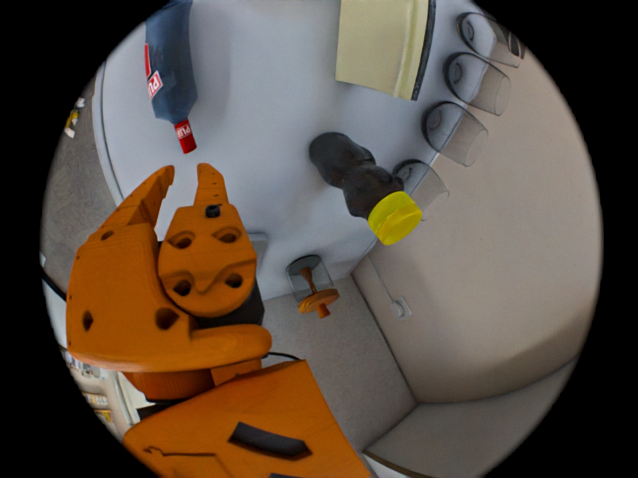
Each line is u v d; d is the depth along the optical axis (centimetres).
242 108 11.8
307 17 5.7
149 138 8.5
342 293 68.2
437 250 39.8
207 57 6.0
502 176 20.7
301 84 12.0
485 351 25.0
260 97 11.7
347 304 65.6
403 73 6.9
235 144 14.5
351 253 50.8
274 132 15.4
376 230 12.2
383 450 23.1
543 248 13.5
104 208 47.6
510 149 16.8
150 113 6.8
